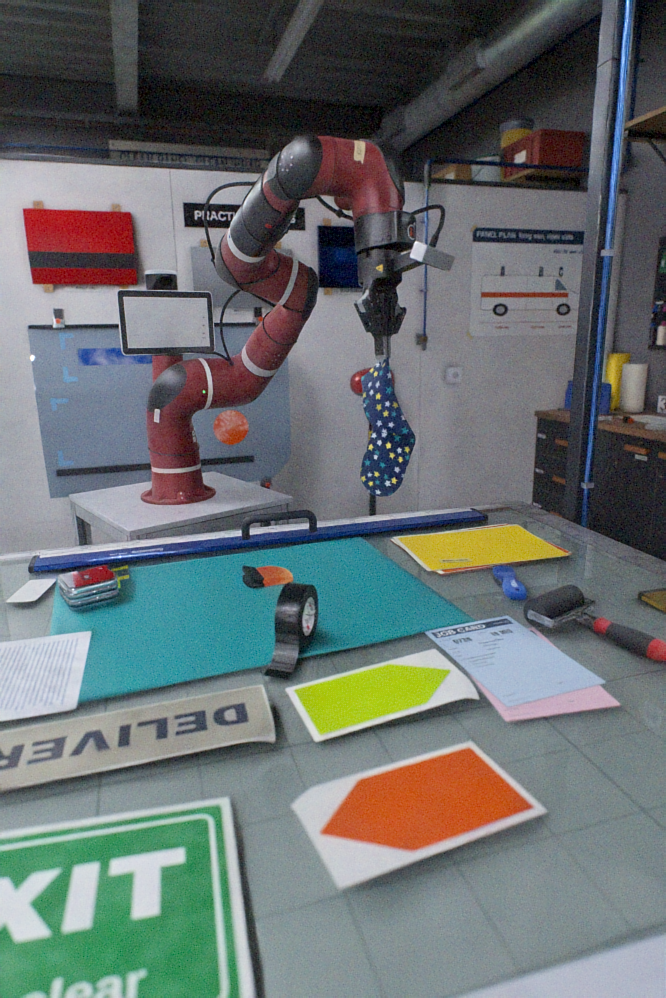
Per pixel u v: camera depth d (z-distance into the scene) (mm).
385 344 1067
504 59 3684
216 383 1632
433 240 976
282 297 1382
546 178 3946
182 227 3003
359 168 995
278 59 4717
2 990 425
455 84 4082
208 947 458
